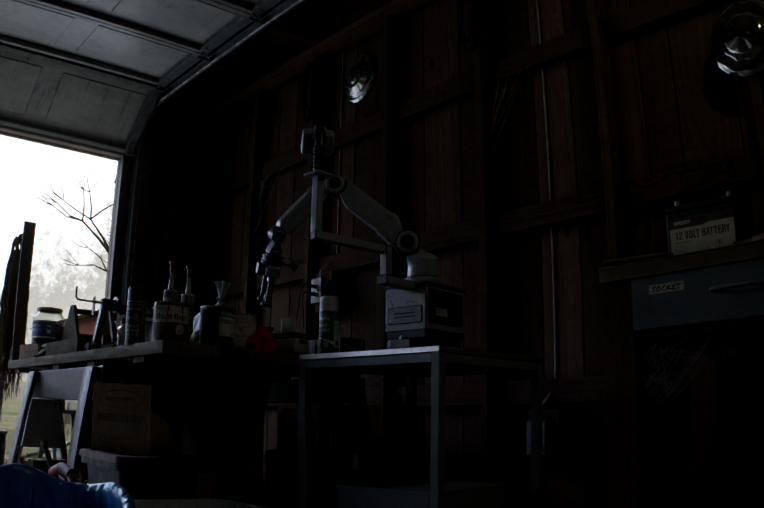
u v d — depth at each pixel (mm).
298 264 4076
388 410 3345
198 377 3205
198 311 4804
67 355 2675
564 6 2978
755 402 2149
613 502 1769
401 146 3641
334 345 2448
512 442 2868
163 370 2637
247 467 2579
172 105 4928
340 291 3779
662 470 2359
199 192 4981
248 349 2210
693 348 2091
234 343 2365
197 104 5167
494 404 2908
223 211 4925
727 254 1624
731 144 2339
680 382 2320
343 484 2165
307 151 2109
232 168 4922
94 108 4303
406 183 3574
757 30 2166
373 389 3463
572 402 2646
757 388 2109
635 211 2604
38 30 3661
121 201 4571
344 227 3888
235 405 2559
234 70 4534
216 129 5097
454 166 3345
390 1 3739
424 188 3477
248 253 4414
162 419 2194
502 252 3060
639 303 1794
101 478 2134
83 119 4321
